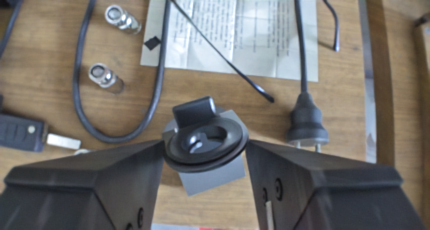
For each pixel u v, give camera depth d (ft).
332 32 0.790
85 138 0.687
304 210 0.196
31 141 0.631
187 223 0.667
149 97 0.718
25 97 0.695
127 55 0.735
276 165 0.277
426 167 0.719
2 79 0.699
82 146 0.683
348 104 0.752
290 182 0.230
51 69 0.714
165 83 0.727
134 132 0.678
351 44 0.788
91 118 0.698
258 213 0.367
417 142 0.747
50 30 0.734
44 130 0.659
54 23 0.738
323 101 0.748
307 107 0.649
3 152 0.664
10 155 0.664
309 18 0.790
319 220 0.169
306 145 0.690
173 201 0.675
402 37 0.809
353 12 0.809
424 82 0.757
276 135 0.722
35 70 0.710
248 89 0.740
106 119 0.700
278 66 0.755
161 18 0.758
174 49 0.744
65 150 0.678
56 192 0.170
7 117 0.636
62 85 0.708
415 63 0.795
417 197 0.717
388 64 0.796
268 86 0.745
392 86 0.774
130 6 0.761
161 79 0.711
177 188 0.681
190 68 0.737
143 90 0.720
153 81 0.726
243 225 0.675
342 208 0.166
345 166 0.197
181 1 0.771
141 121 0.689
